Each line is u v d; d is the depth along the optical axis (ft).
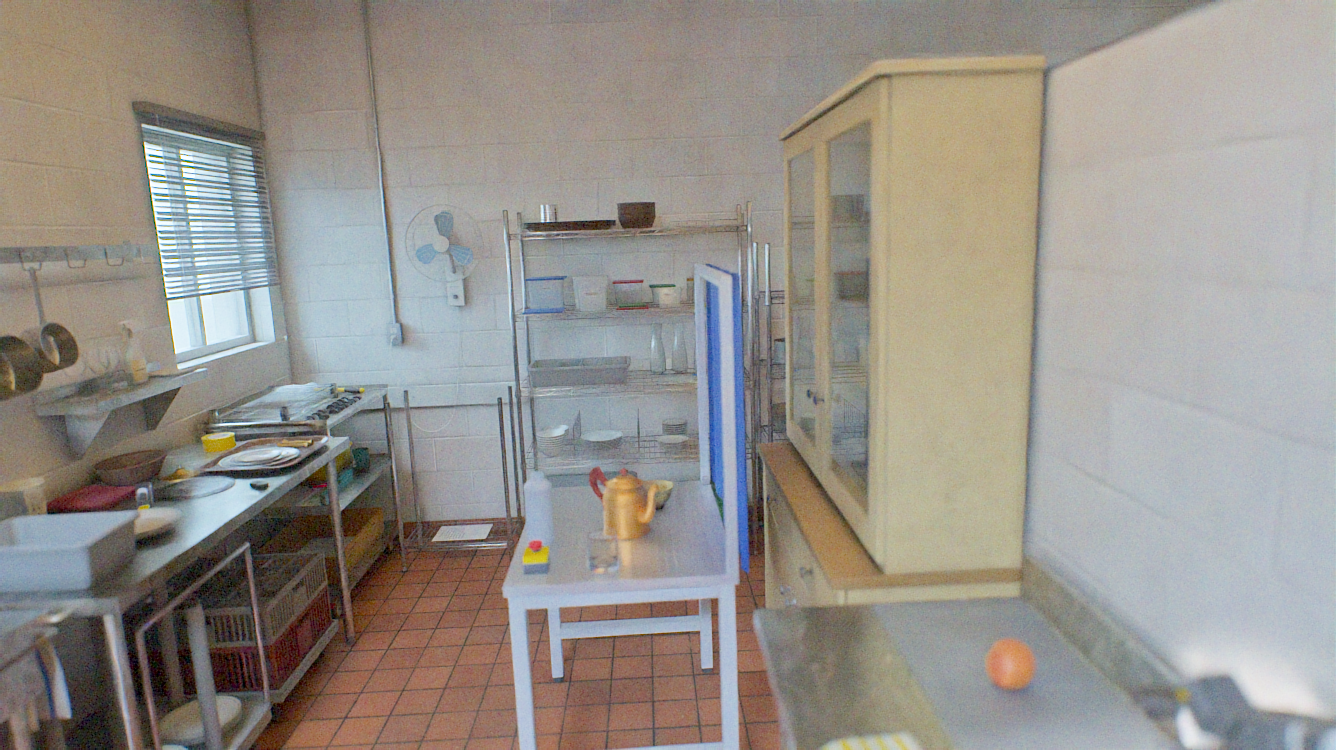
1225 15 3.789
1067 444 5.397
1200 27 3.959
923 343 5.734
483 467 14.990
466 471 14.992
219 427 11.086
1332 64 3.217
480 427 14.854
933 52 13.975
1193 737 3.145
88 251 9.014
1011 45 14.002
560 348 14.650
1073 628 5.186
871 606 5.792
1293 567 3.522
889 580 6.010
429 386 14.613
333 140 13.870
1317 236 3.323
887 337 5.730
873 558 6.329
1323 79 3.262
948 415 5.834
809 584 7.182
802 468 8.758
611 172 14.134
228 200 12.411
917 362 5.757
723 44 13.826
